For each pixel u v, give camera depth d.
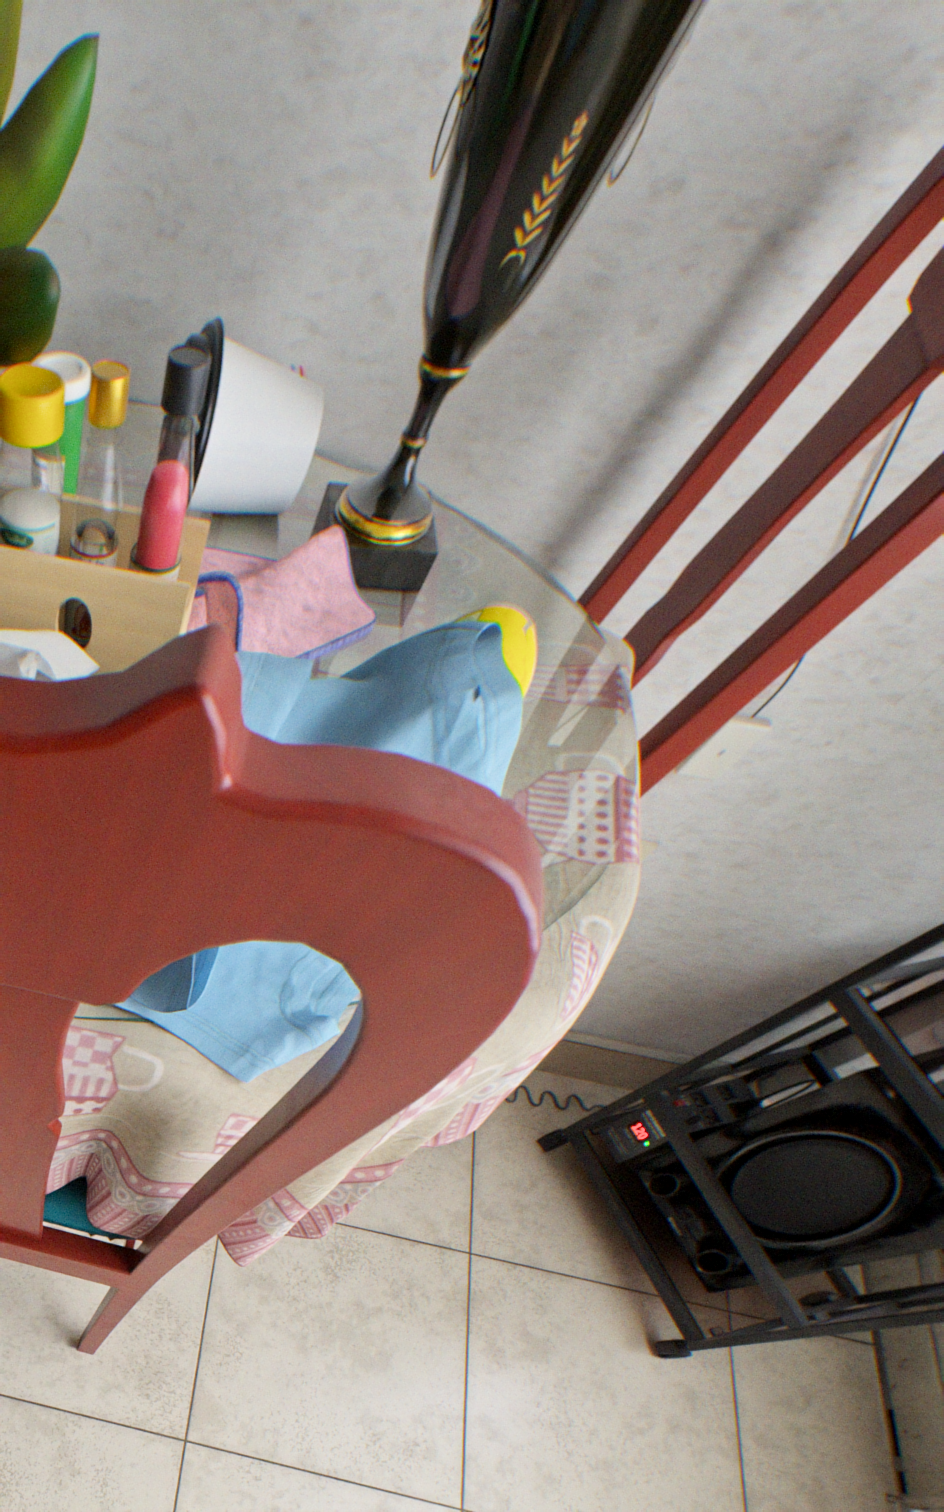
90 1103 0.407
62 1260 0.661
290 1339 1.101
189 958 0.354
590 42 0.301
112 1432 1.049
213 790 0.131
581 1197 1.191
